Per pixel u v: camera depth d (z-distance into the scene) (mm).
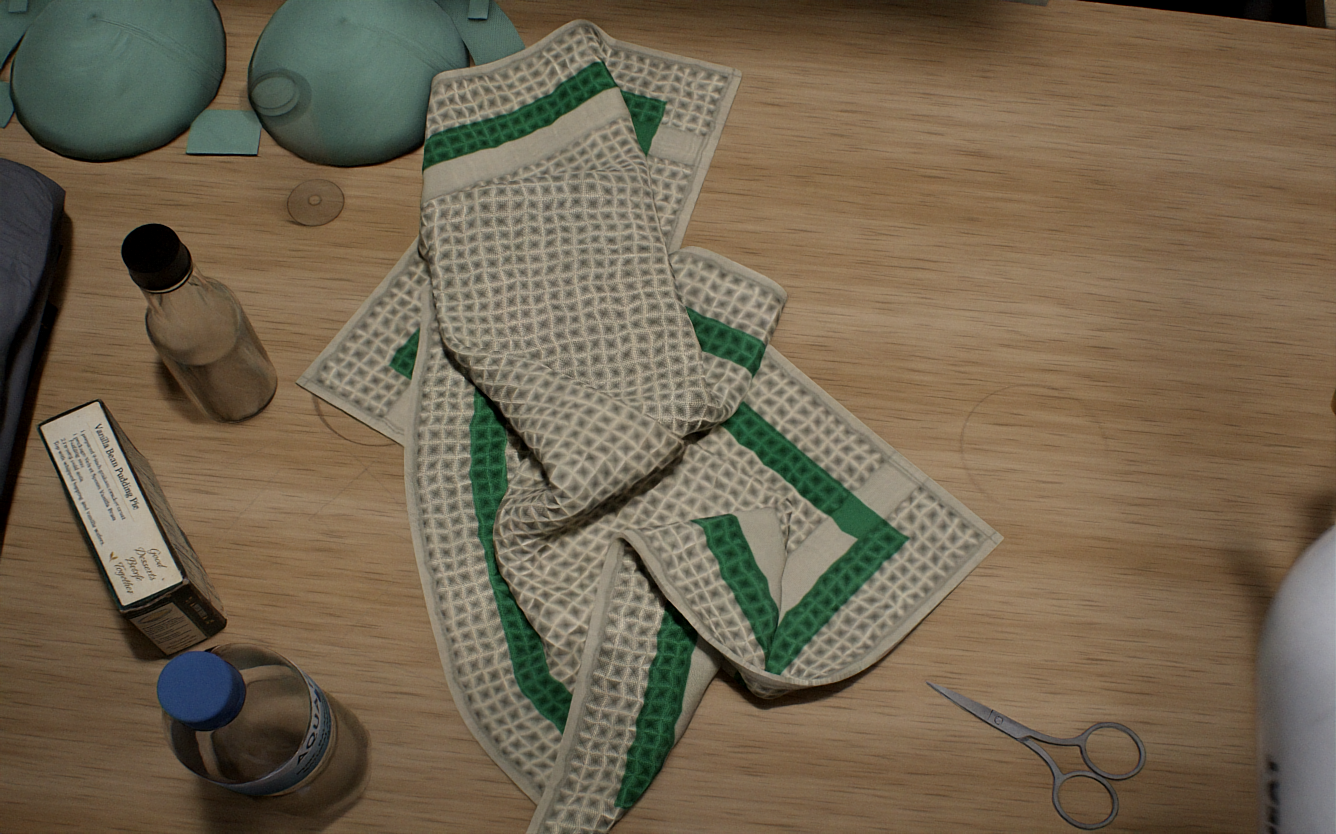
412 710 828
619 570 838
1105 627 848
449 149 927
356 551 859
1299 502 875
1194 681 838
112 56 915
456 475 868
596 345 871
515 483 852
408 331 902
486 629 840
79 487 776
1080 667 840
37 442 880
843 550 858
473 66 971
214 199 936
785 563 842
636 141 936
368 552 859
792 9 988
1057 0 994
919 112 962
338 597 850
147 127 935
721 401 872
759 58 975
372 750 821
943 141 955
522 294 884
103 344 902
